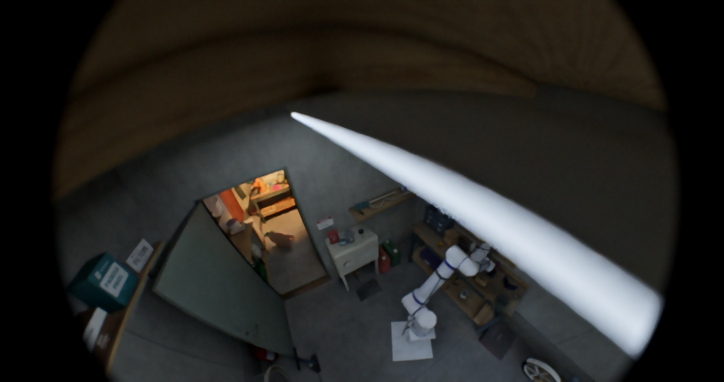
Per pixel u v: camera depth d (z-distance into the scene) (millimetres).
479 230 1727
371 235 2064
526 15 121
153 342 507
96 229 415
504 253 1479
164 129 161
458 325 1770
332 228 2088
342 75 272
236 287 1229
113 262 397
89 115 79
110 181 574
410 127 88
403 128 93
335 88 278
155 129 153
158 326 607
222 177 1183
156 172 844
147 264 615
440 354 1519
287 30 192
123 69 87
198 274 827
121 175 667
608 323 537
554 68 328
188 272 742
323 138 1515
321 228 1993
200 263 893
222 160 1129
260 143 1245
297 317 2055
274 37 189
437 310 2003
